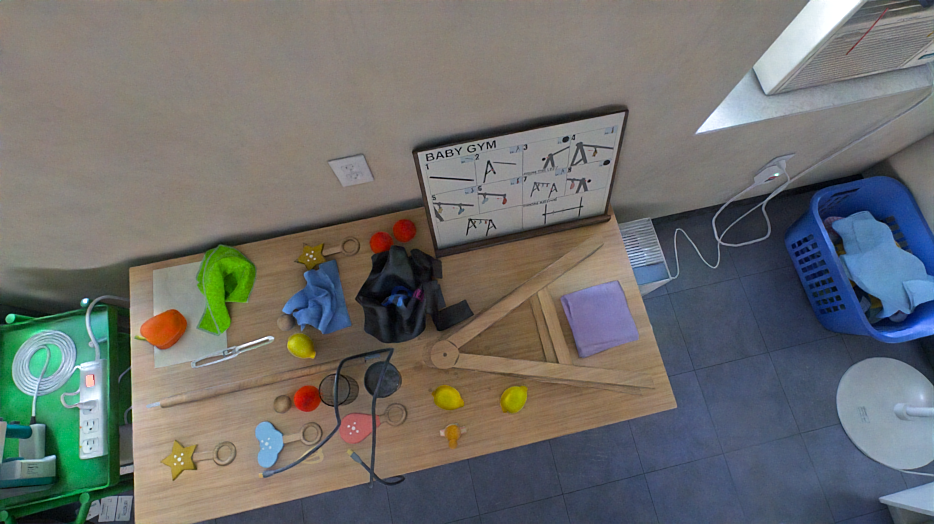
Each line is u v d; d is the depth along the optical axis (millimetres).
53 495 992
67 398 1050
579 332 1092
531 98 872
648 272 1512
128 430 1108
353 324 1104
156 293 1124
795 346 1819
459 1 618
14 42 529
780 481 1681
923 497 1576
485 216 1090
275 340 1093
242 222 1091
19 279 1115
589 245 1122
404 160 986
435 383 1066
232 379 1067
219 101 695
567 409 1050
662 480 1682
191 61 612
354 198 1104
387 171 1015
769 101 1209
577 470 1692
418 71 731
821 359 1804
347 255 1144
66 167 759
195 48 594
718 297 1874
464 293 1125
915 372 1773
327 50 648
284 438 1023
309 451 1018
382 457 1021
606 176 1070
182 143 768
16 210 842
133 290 1126
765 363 1800
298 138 828
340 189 1045
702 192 1677
